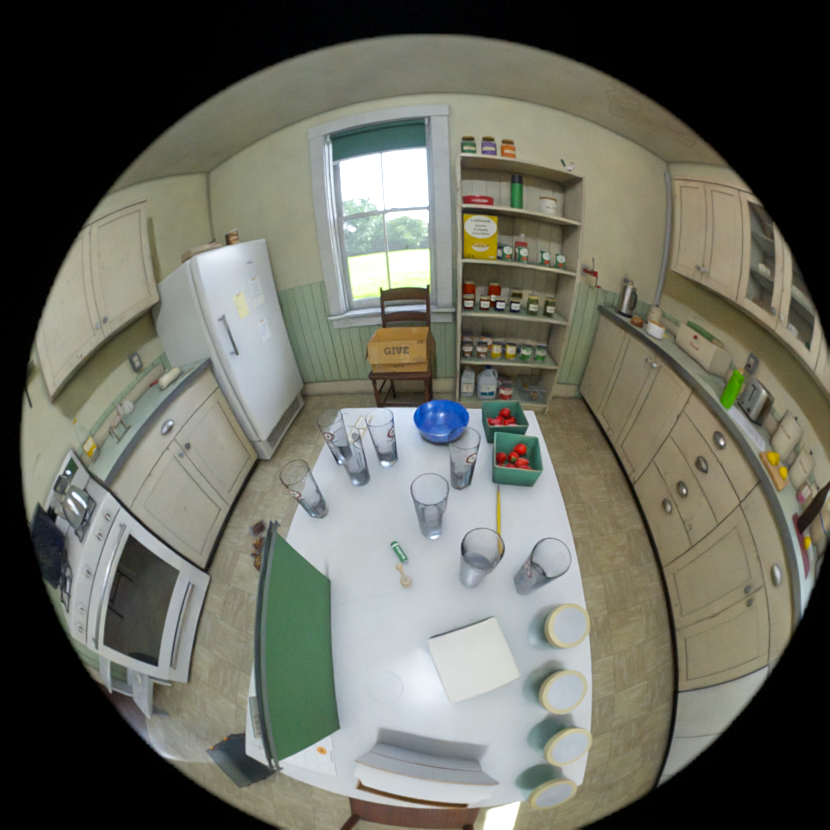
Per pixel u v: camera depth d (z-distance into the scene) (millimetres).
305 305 1684
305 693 194
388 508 544
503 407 711
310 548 472
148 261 480
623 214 911
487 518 517
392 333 1658
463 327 1785
